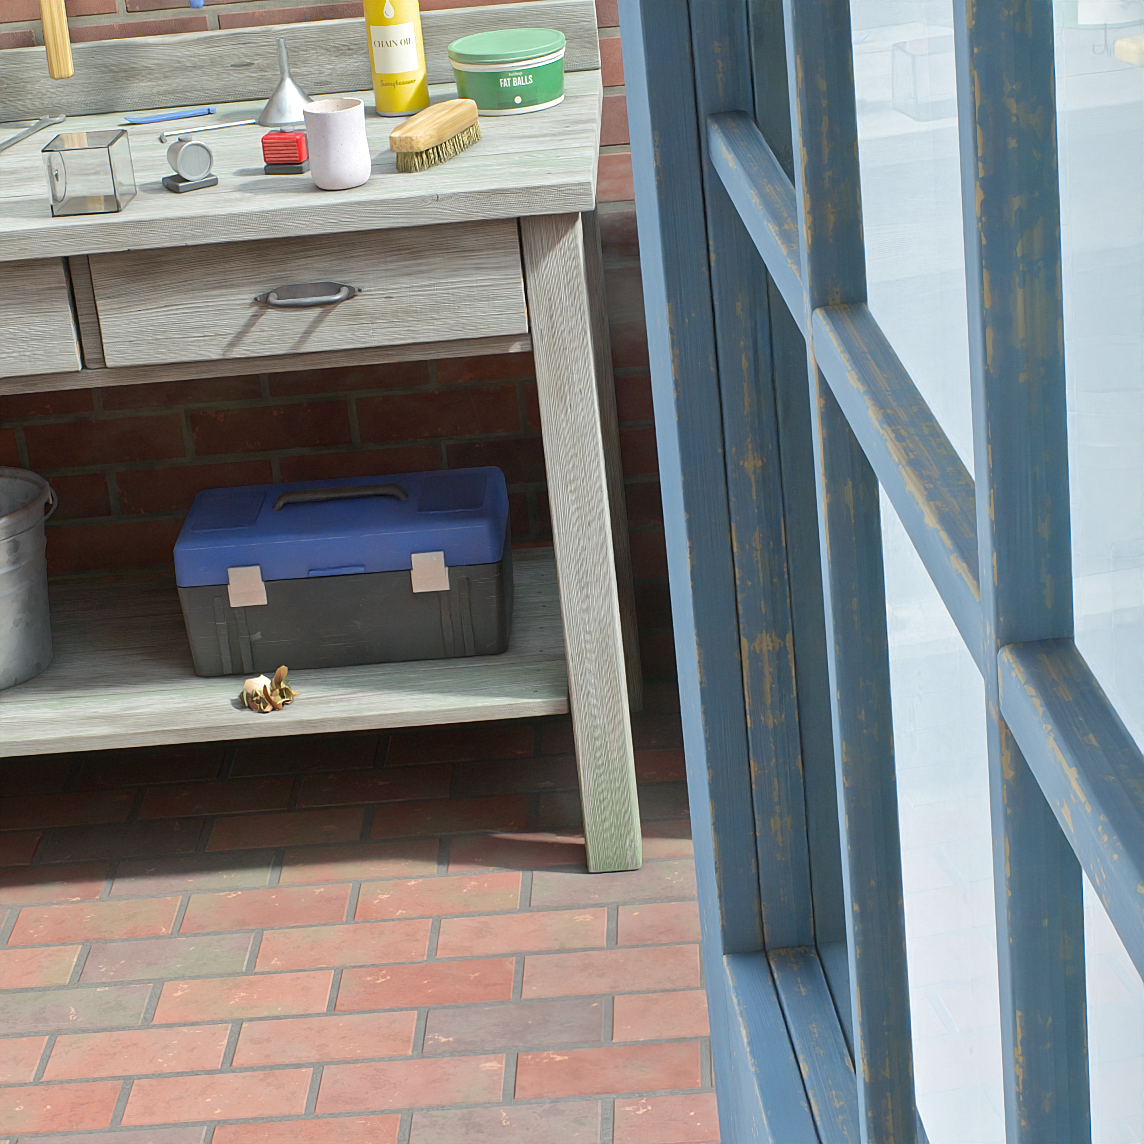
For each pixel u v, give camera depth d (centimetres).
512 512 392.5
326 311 323.8
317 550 351.5
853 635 86.9
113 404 388.3
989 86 55.7
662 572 395.2
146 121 362.9
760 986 117.2
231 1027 325.1
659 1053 311.0
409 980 330.8
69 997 334.7
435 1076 311.1
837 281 82.9
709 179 108.0
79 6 368.5
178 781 386.3
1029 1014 63.2
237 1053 319.4
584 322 324.5
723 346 110.4
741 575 113.9
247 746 394.8
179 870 362.0
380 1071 313.1
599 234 371.6
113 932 348.4
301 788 380.6
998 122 55.9
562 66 350.2
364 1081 311.5
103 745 346.8
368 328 324.4
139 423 389.2
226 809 376.9
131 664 365.2
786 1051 112.4
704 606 114.3
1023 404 58.1
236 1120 307.0
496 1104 305.0
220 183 329.9
